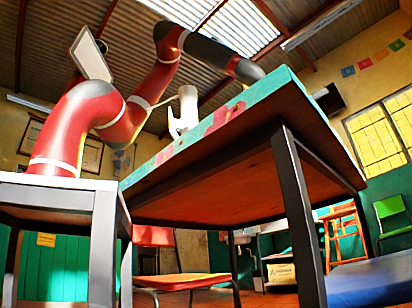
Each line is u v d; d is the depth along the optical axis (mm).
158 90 791
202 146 339
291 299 1774
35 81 2610
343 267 450
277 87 228
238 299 857
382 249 1725
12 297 392
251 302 1934
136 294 2702
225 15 2273
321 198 783
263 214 937
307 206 218
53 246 1379
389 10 2044
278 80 230
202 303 2107
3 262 1054
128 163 3546
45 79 2629
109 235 255
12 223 453
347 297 225
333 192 719
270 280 2275
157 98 797
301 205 214
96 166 3319
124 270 541
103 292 218
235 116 267
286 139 252
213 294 2633
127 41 2420
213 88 3461
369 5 2033
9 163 2305
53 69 2526
